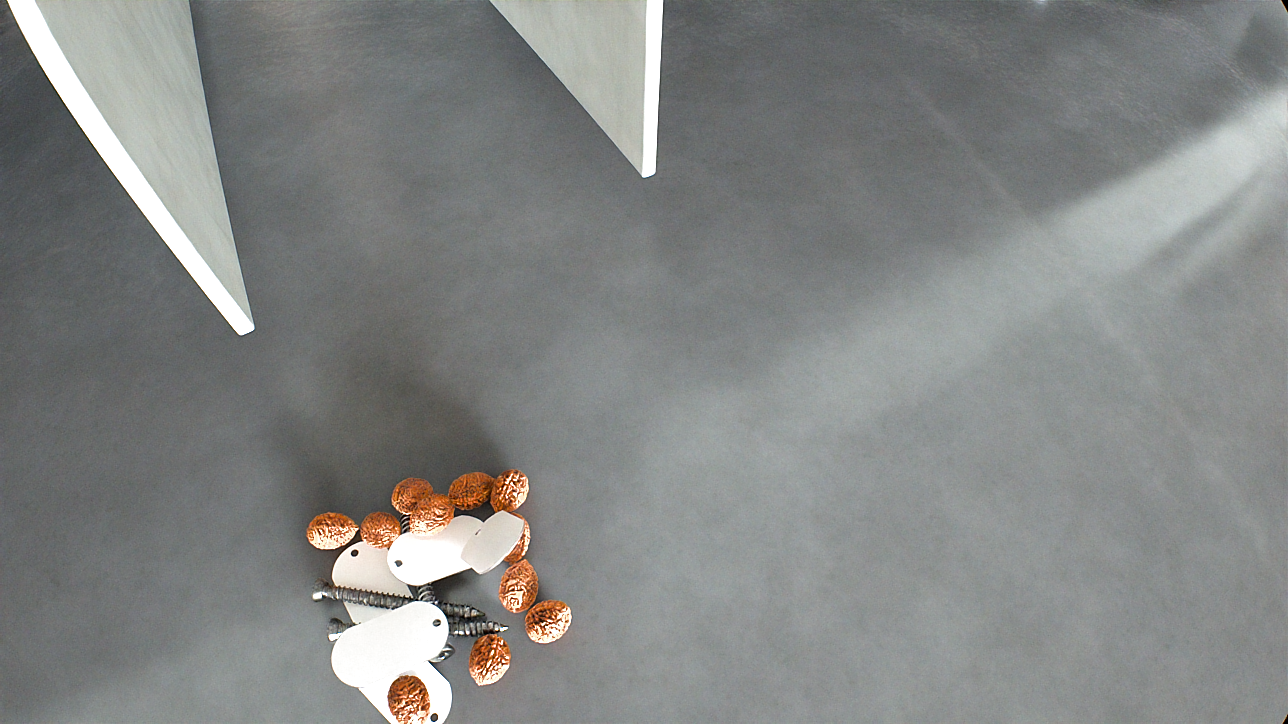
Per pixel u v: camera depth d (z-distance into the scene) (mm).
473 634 282
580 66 432
